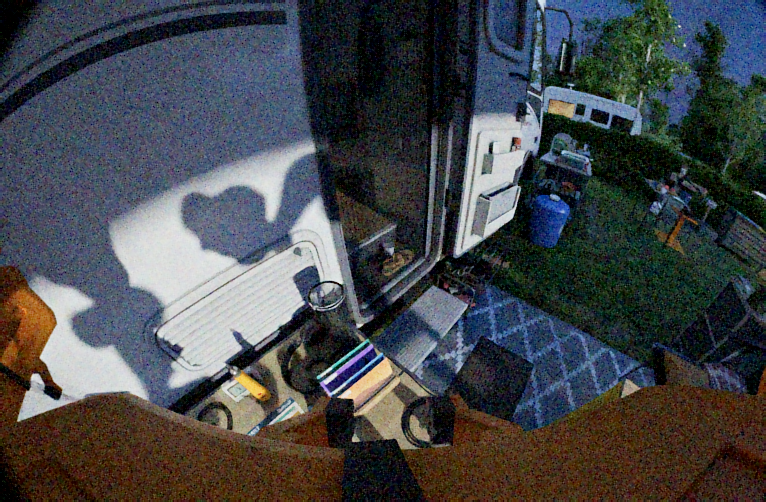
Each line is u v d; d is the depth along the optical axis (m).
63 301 0.149
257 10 0.230
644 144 3.040
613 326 1.296
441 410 0.076
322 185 0.542
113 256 0.226
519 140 1.013
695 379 0.452
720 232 2.171
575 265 1.830
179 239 0.327
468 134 0.827
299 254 0.543
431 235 1.205
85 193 0.157
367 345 0.494
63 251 0.141
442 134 0.871
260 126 0.365
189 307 0.376
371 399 0.441
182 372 0.389
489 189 1.119
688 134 11.497
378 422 0.426
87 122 0.120
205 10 0.170
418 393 0.478
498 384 1.091
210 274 0.404
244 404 0.429
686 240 2.291
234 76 0.278
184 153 0.278
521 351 1.242
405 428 0.416
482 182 1.037
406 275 1.168
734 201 1.845
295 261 0.571
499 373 1.141
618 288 1.584
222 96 0.282
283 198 0.479
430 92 0.743
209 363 0.447
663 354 0.667
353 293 0.824
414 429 0.414
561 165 1.879
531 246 2.100
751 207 1.496
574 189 2.308
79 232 0.163
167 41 0.158
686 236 2.410
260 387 0.418
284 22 0.278
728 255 1.956
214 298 0.416
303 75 0.372
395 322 1.180
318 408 0.075
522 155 1.085
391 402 0.462
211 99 0.270
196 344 0.408
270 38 0.281
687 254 1.965
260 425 0.396
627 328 1.245
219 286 0.420
